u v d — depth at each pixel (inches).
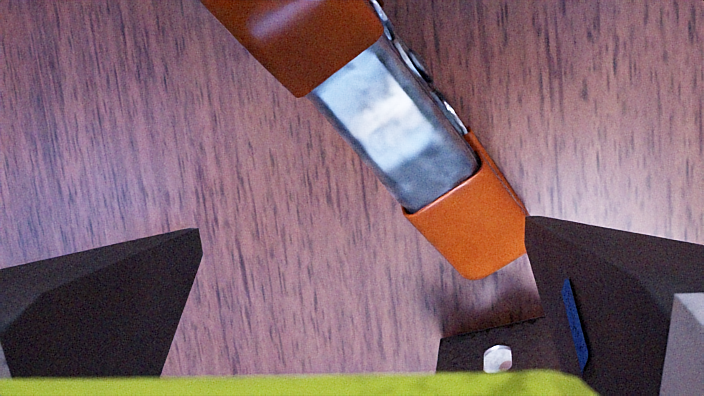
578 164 7.65
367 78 5.78
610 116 7.46
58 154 9.14
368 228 8.38
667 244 3.09
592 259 2.98
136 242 4.03
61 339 2.72
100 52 8.67
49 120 9.06
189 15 8.29
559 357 3.68
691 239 7.54
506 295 8.17
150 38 8.47
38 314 2.56
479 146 7.40
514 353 7.23
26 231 9.54
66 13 8.66
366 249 8.44
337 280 8.62
